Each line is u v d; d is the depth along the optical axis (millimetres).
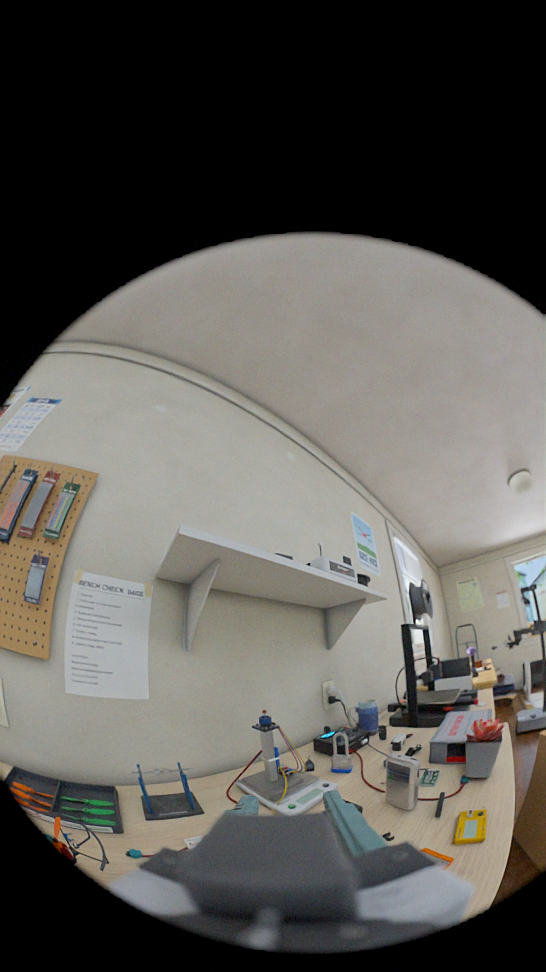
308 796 319
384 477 1631
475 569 3220
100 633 332
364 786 361
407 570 2001
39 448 158
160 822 170
